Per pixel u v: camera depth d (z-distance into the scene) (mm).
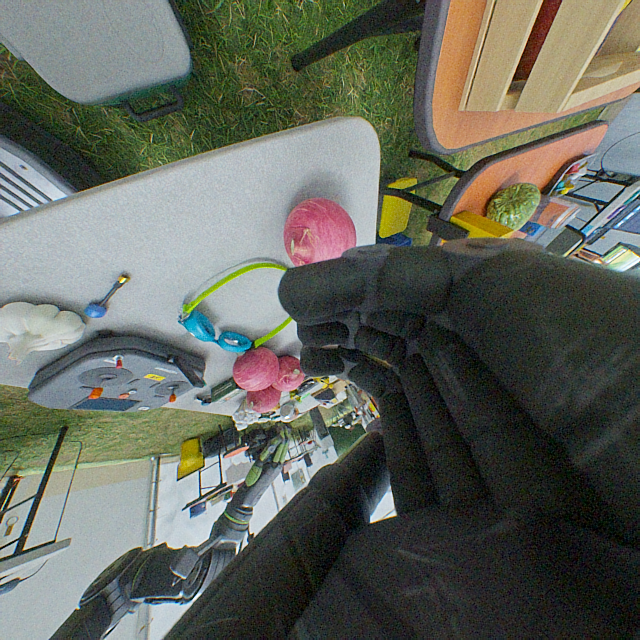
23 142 333
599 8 119
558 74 149
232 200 188
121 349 216
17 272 147
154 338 260
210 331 283
